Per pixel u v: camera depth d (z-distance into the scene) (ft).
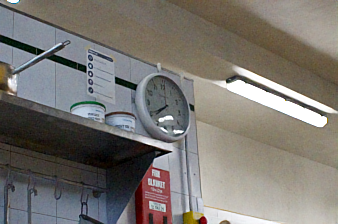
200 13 17.214
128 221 9.617
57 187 8.930
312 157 27.151
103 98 9.960
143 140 8.798
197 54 17.182
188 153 10.772
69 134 8.654
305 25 18.025
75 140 8.841
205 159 22.856
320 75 20.708
